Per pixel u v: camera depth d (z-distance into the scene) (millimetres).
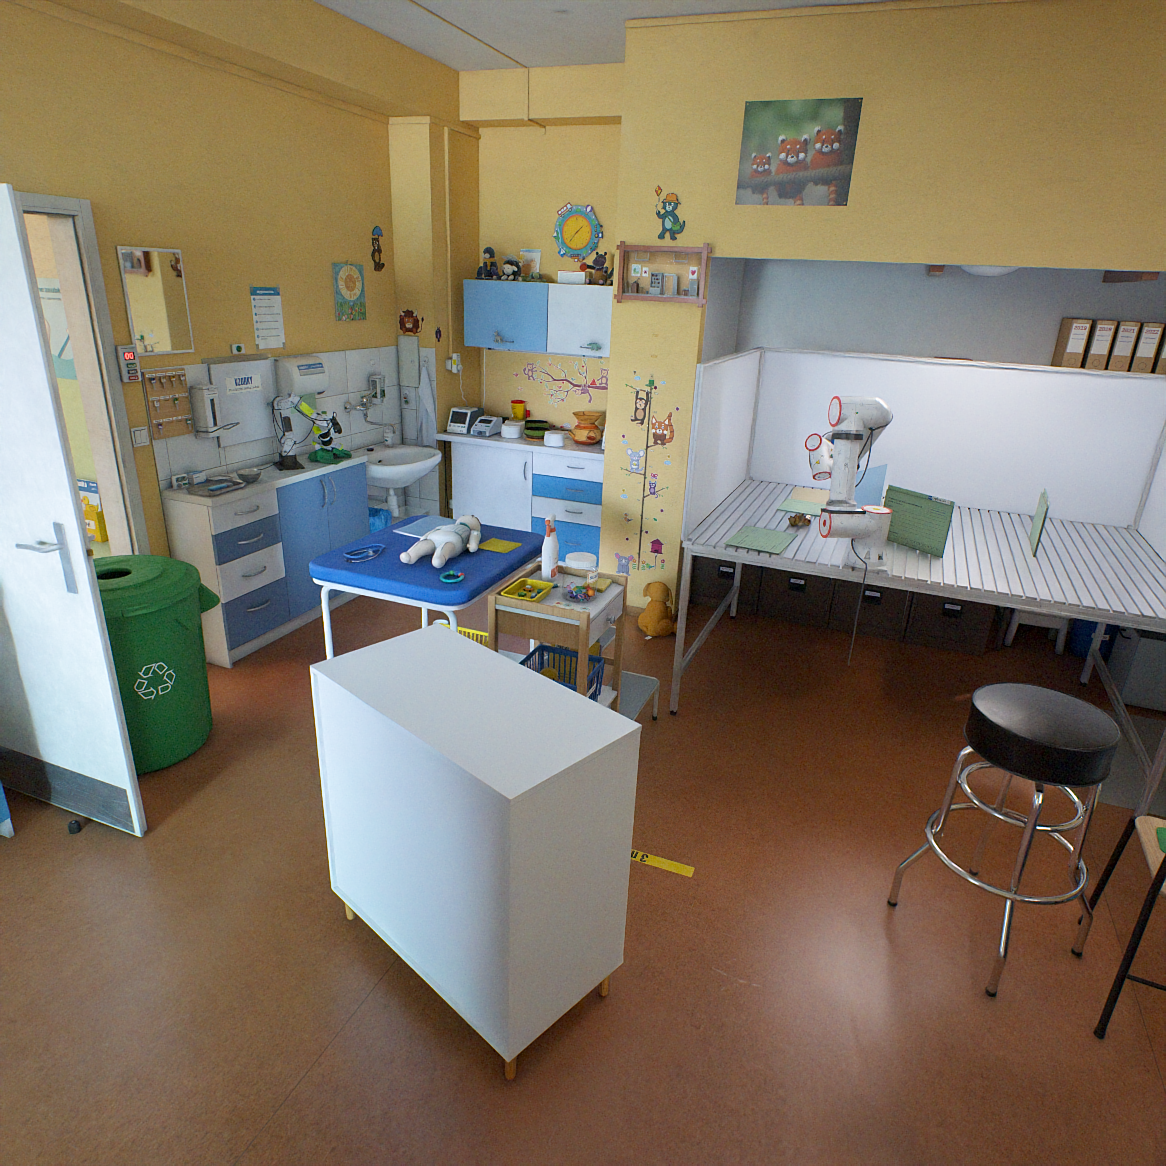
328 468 4228
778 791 3107
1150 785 2924
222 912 2405
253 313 3967
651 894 2553
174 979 2173
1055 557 3311
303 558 4188
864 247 3634
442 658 2156
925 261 3563
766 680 3985
